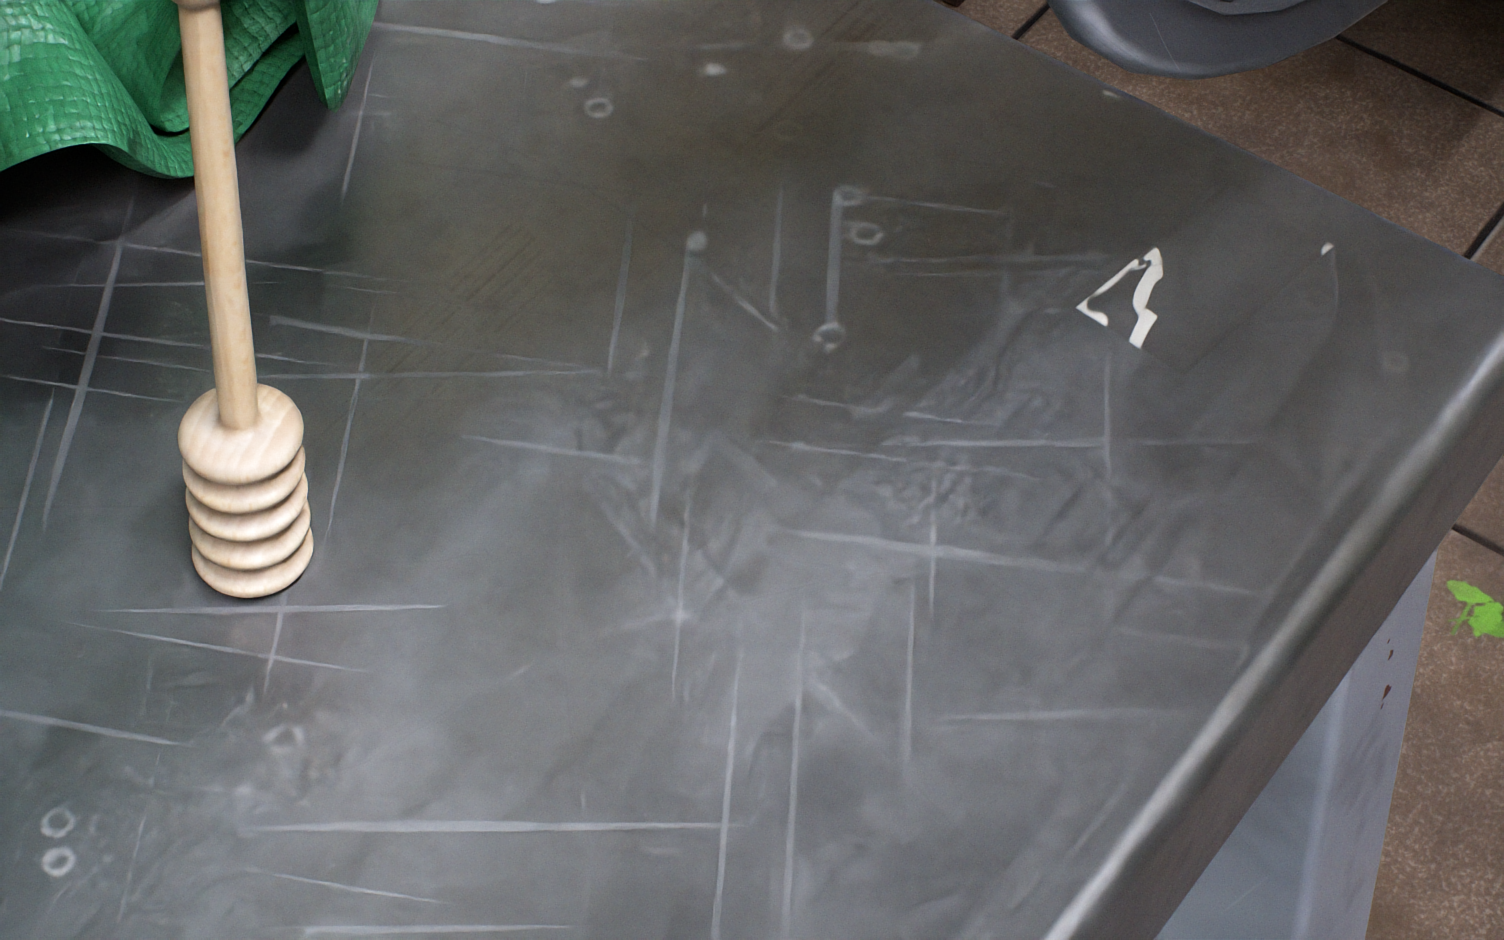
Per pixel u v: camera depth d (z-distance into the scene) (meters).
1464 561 1.668
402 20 0.656
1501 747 1.582
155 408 0.579
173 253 0.607
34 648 0.540
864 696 0.535
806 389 0.585
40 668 0.537
